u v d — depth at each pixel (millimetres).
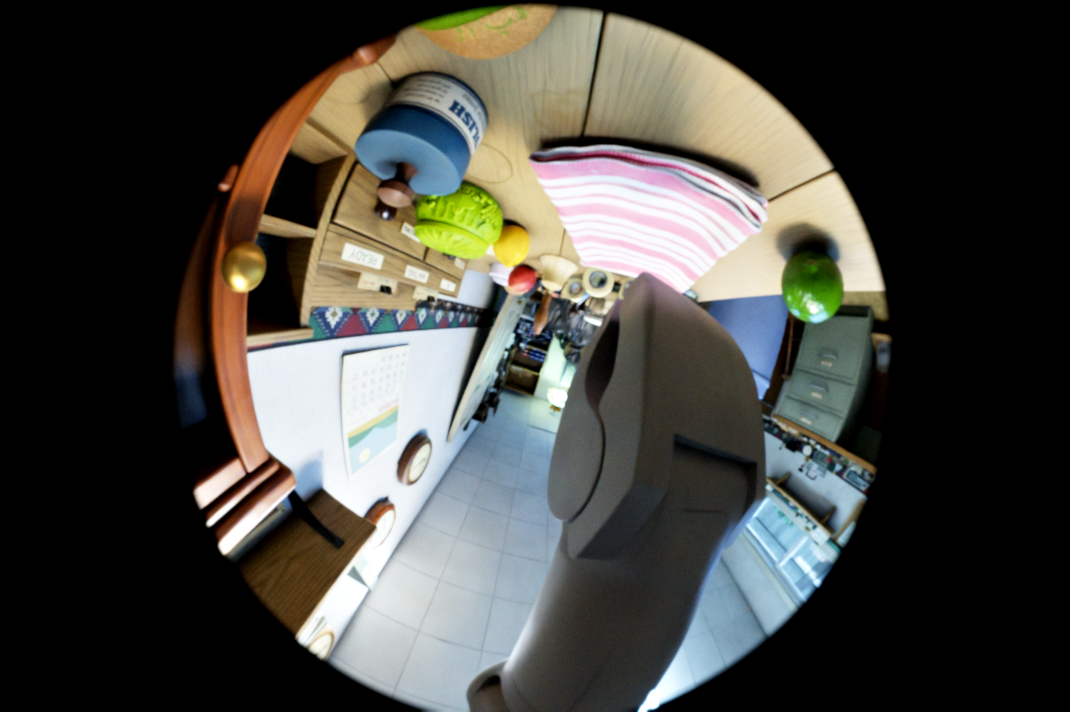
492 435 2272
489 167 142
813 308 60
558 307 1390
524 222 253
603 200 140
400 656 242
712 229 101
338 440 371
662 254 186
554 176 114
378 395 505
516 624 558
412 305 528
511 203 207
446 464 1474
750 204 57
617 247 217
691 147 59
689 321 64
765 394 1124
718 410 50
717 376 56
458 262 441
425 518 1030
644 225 150
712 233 104
